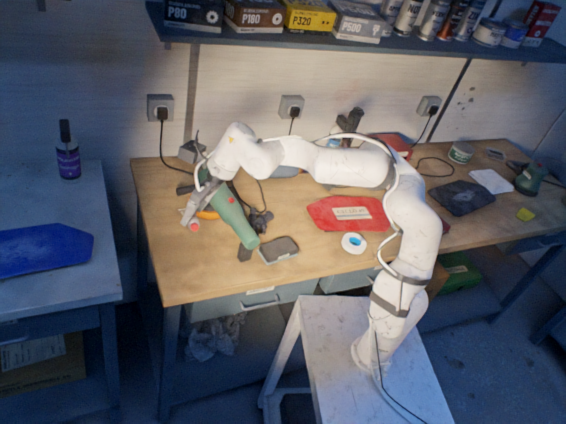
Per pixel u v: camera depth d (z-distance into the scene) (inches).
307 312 54.21
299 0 52.71
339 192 67.33
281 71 62.58
